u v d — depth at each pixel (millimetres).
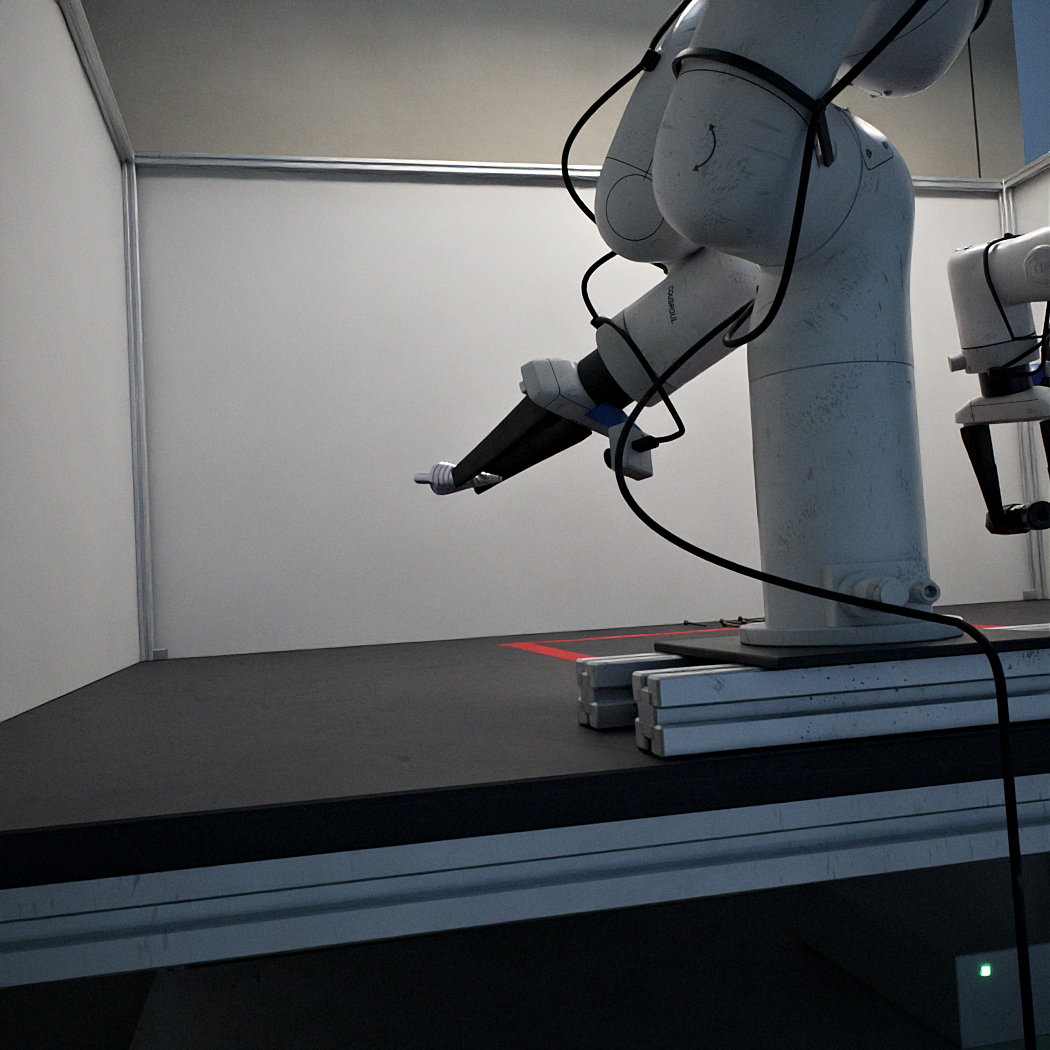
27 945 441
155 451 1678
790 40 510
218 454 1699
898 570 566
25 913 439
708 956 1515
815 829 529
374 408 1758
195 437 1693
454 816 470
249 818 451
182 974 1566
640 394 794
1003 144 2245
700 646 615
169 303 1698
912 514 580
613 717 616
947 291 2011
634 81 2047
